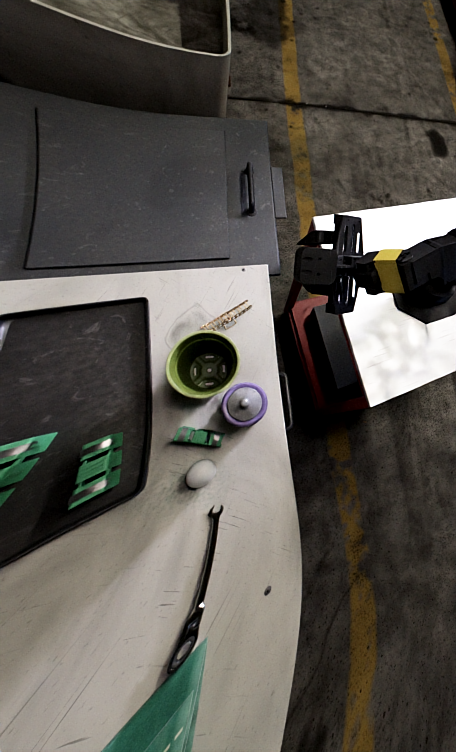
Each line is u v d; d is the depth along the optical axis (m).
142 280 0.749
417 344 0.933
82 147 0.987
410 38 2.779
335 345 1.494
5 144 0.949
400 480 1.635
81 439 0.639
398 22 2.792
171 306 0.756
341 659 1.353
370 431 1.661
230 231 1.079
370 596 1.425
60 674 0.599
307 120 2.125
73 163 0.966
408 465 1.674
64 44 0.998
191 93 1.171
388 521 1.548
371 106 2.368
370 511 1.535
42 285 0.693
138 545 0.629
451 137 2.574
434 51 2.841
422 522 1.603
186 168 1.079
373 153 2.239
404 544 1.538
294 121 2.086
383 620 1.421
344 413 1.643
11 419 0.631
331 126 2.181
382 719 1.372
